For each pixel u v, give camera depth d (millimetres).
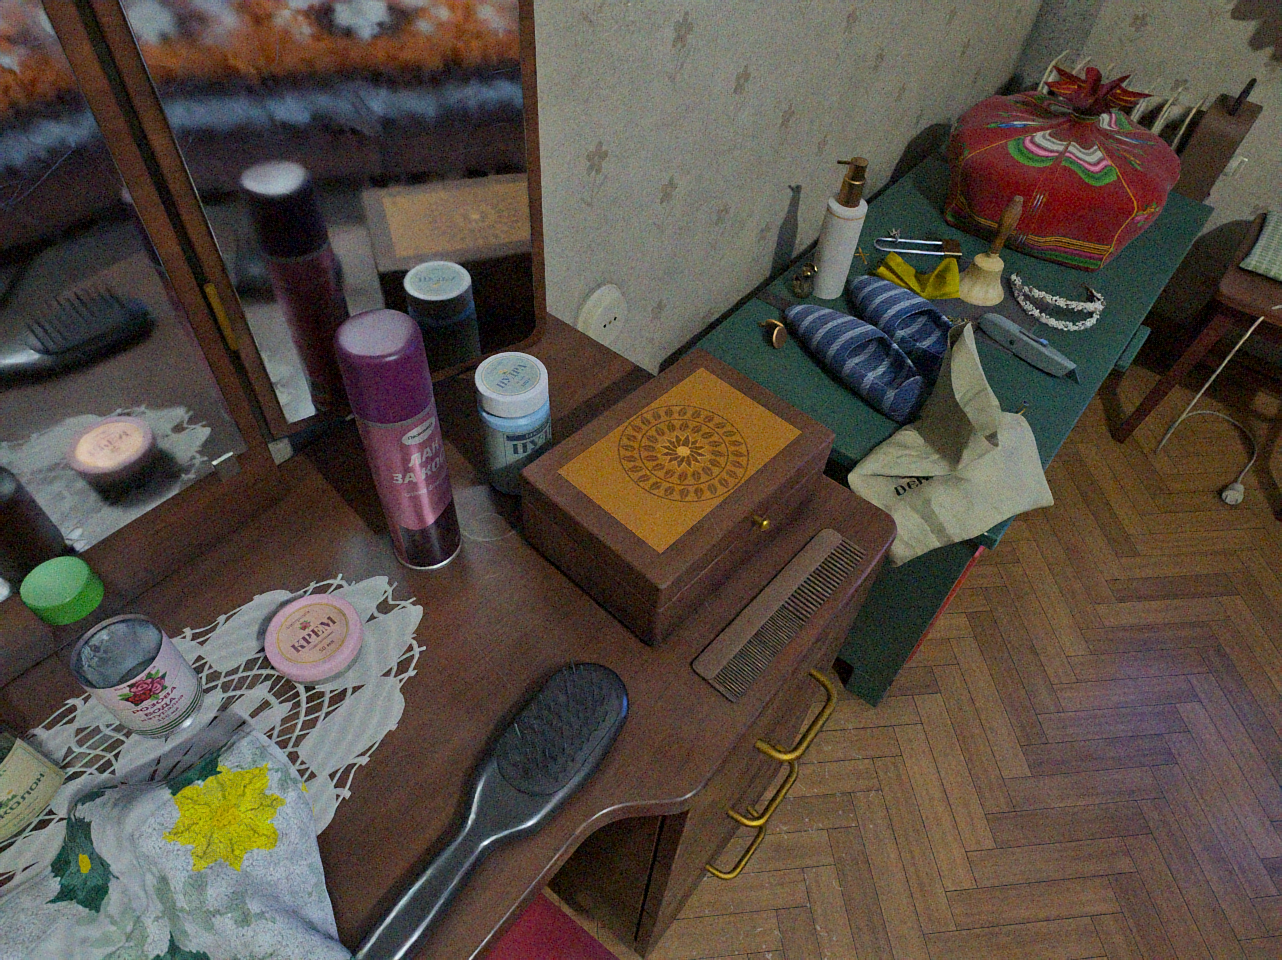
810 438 611
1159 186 1247
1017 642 1439
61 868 463
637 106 838
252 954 407
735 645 585
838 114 1236
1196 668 1426
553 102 739
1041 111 1376
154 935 433
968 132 1341
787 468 590
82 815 456
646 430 606
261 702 539
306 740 525
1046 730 1333
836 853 1189
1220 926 1155
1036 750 1310
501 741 514
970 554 1005
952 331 1057
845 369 1073
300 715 535
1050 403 1108
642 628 569
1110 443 1780
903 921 1135
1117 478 1713
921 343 1167
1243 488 1678
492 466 646
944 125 1670
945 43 1435
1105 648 1441
